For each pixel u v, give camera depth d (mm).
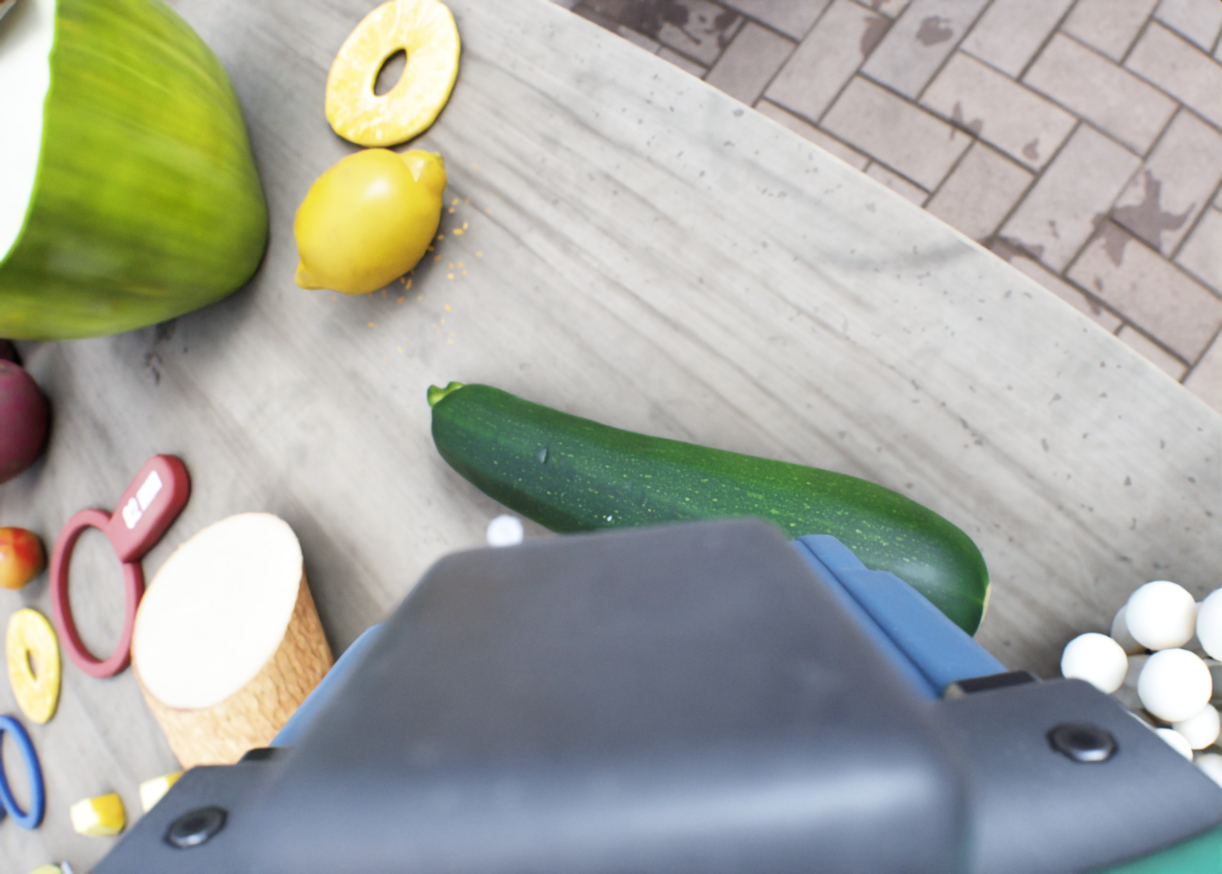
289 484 300
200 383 330
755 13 1061
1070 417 183
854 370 208
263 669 225
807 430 213
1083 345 183
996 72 914
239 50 337
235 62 338
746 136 225
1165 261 818
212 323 329
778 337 218
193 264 267
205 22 354
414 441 273
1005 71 907
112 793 349
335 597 286
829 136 1010
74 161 206
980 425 193
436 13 272
